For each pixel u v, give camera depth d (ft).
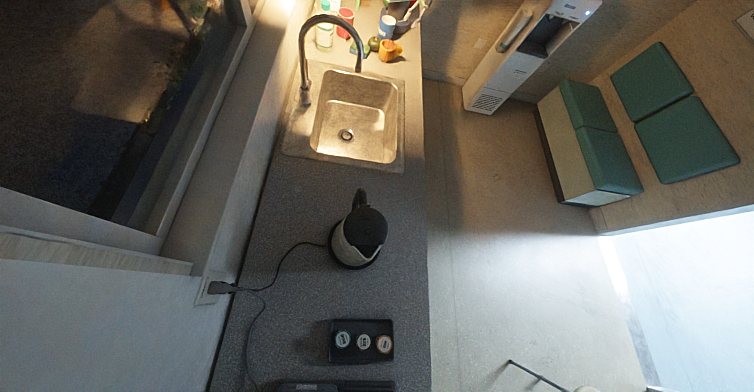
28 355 0.653
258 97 2.010
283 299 2.210
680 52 5.899
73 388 0.795
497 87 7.018
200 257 1.468
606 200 6.729
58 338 0.725
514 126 8.270
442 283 5.608
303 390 1.779
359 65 2.514
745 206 4.665
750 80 4.816
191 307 1.480
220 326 1.994
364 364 2.142
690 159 5.316
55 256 0.694
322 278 2.348
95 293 0.825
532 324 5.667
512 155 7.706
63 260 0.718
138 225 1.390
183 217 1.535
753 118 4.717
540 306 5.886
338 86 3.720
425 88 8.097
